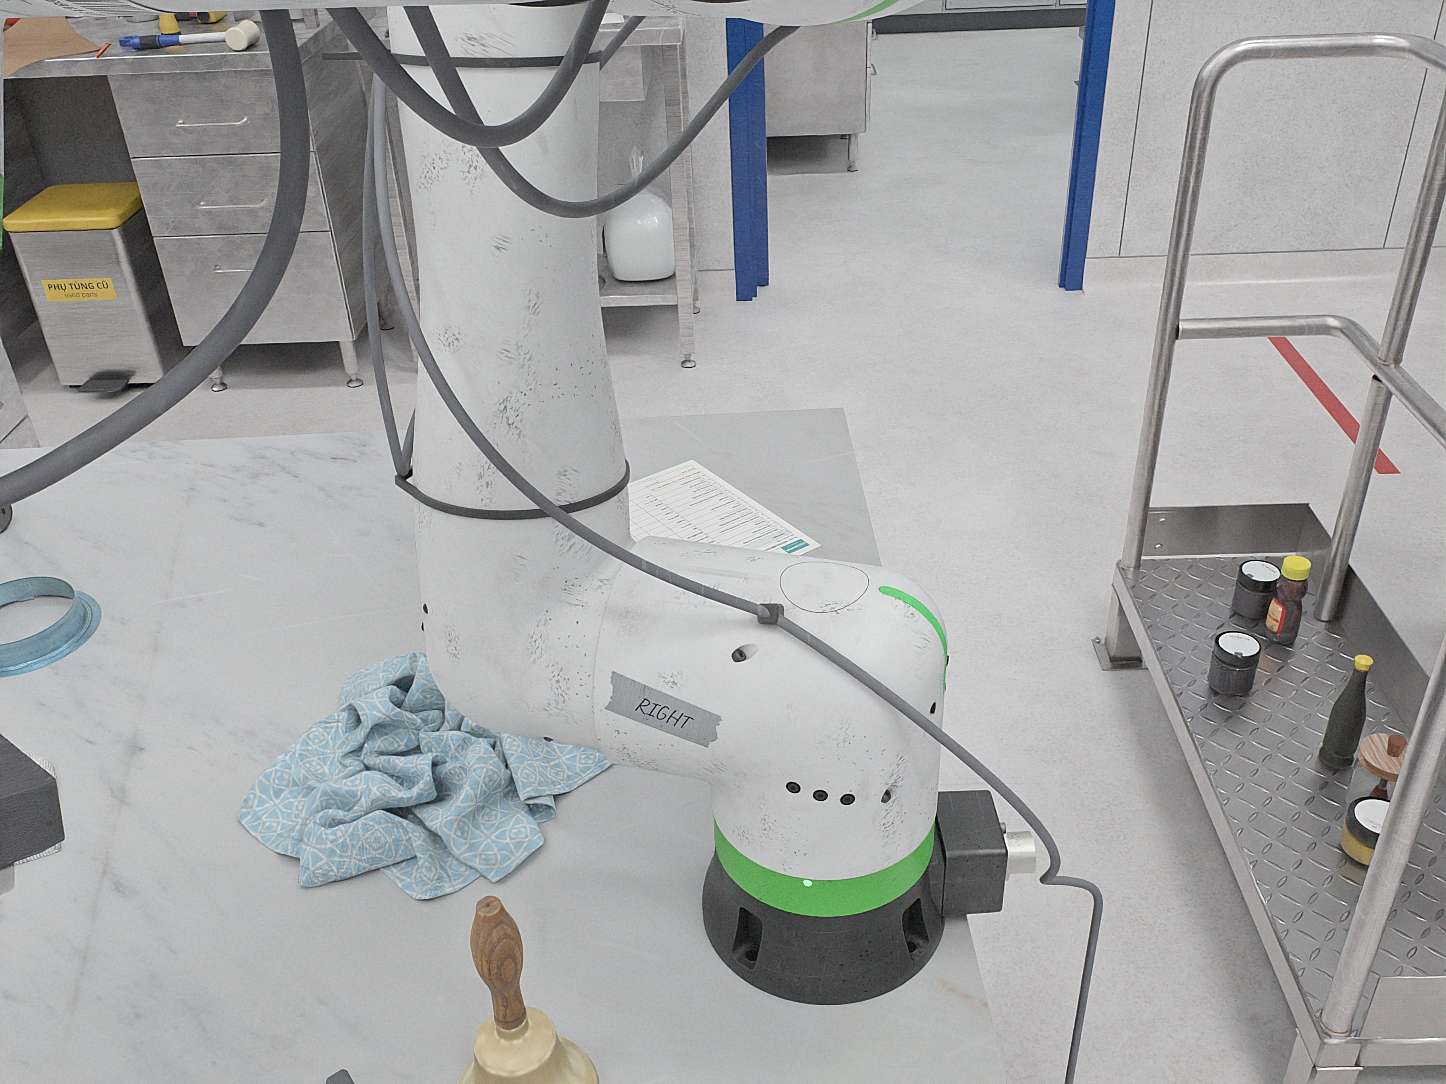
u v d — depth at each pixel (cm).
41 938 85.0
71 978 82.2
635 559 65.6
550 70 62.8
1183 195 200.6
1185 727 202.8
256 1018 79.1
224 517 129.0
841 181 497.0
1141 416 329.4
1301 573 209.9
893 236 444.8
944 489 303.1
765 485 130.2
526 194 43.9
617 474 73.6
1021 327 377.8
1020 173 496.8
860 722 68.2
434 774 93.3
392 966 82.0
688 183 373.7
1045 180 488.7
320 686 106.0
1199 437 319.2
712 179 382.0
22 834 23.8
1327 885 174.1
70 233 338.2
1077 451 315.7
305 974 81.7
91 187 357.3
